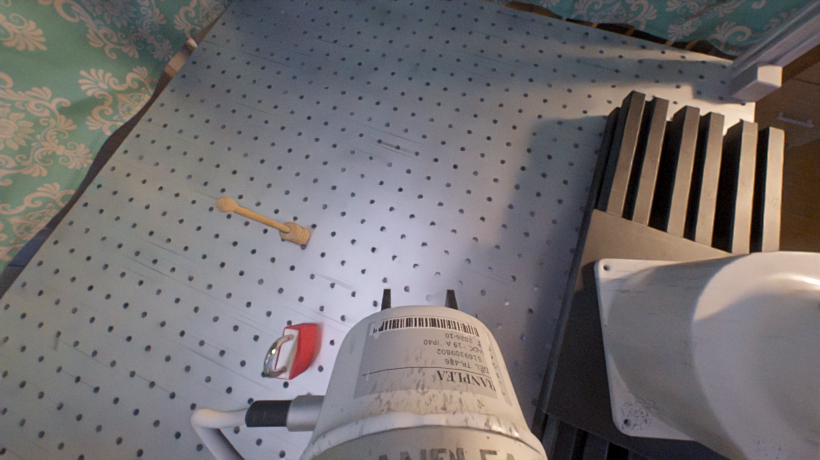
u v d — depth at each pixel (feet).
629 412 0.615
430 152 1.010
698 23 1.038
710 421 0.430
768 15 0.942
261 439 0.793
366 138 1.038
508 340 0.820
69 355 0.856
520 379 0.790
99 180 1.030
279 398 0.800
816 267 0.471
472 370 0.289
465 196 0.956
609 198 0.796
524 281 0.867
